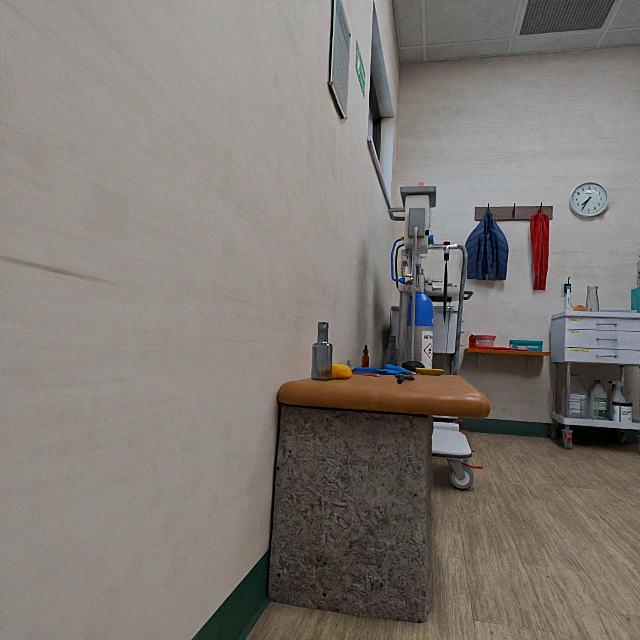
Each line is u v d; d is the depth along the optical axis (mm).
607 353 3202
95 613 549
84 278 515
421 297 2215
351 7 1922
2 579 428
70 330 498
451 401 1047
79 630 525
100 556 555
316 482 1118
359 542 1086
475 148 3904
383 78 3230
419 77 4036
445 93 3982
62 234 483
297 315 1312
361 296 2422
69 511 505
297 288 1304
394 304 3958
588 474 2515
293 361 1289
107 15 537
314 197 1450
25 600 453
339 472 1114
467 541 1528
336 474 1114
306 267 1387
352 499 1102
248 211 952
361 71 2184
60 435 489
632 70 3699
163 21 644
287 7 1146
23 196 436
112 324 562
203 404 792
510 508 1884
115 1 549
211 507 833
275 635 982
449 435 2469
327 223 1630
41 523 469
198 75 740
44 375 466
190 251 734
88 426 528
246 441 980
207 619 832
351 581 1083
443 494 2032
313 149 1421
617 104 3705
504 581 1266
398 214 3999
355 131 2101
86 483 528
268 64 1034
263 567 1096
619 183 3667
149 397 640
